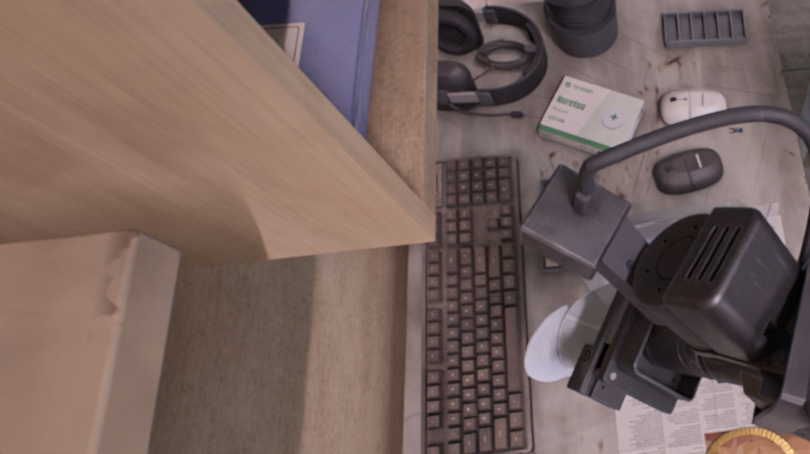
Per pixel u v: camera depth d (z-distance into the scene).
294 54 0.353
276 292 0.540
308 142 0.251
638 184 0.821
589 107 0.835
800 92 1.844
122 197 0.271
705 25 0.900
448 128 0.847
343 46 0.356
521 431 0.689
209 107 0.224
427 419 0.694
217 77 0.211
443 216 0.782
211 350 0.456
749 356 0.259
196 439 0.431
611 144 0.816
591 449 0.703
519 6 0.922
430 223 0.348
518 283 0.759
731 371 0.308
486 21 0.869
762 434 0.708
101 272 0.172
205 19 0.188
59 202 0.268
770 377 0.300
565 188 0.275
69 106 0.215
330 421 0.598
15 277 0.172
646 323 0.343
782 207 0.812
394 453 0.721
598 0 0.809
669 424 0.713
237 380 0.479
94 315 0.168
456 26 0.826
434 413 0.693
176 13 0.184
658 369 0.373
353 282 0.674
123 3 0.179
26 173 0.246
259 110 0.229
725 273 0.232
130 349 0.170
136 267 0.176
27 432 0.157
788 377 0.231
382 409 0.705
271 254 0.341
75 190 0.261
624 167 0.830
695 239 0.256
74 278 0.172
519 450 0.687
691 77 0.881
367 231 0.330
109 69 0.201
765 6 0.927
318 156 0.261
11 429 0.157
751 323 0.246
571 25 0.832
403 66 0.371
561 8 0.805
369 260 0.717
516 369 0.713
